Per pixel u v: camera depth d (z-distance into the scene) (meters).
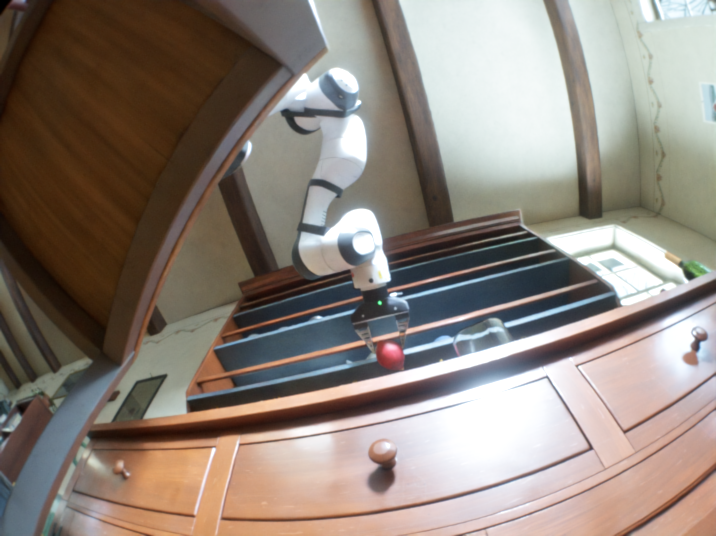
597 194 1.915
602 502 0.216
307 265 0.657
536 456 0.290
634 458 0.240
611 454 0.256
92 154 0.154
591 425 0.297
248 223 1.827
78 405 0.167
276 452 0.376
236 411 0.425
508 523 0.236
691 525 0.145
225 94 0.139
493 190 2.009
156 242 0.180
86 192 0.169
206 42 0.135
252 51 0.127
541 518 0.229
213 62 0.145
